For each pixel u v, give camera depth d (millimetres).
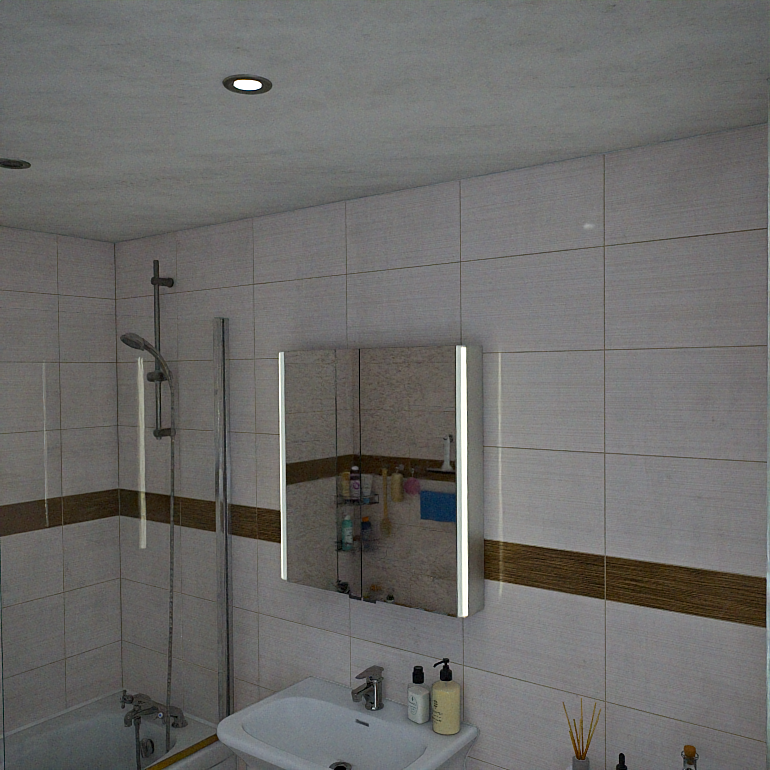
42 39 1178
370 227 2241
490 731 2043
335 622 2359
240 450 2595
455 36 1181
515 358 1972
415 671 2088
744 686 1663
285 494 2330
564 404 1895
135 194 2195
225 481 2613
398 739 2067
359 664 2307
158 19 1116
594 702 1868
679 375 1729
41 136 1656
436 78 1350
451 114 1539
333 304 2333
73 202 2289
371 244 2241
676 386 1733
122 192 2170
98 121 1561
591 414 1854
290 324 2442
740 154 1642
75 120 1554
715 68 1316
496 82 1371
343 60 1268
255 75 1327
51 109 1488
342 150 1781
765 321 1621
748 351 1642
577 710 1894
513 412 1979
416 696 2083
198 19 1117
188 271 2733
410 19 1123
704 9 1100
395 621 2222
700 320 1699
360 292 2269
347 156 1830
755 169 1625
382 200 2213
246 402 2571
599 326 1837
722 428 1677
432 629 2146
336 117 1550
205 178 2023
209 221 2593
